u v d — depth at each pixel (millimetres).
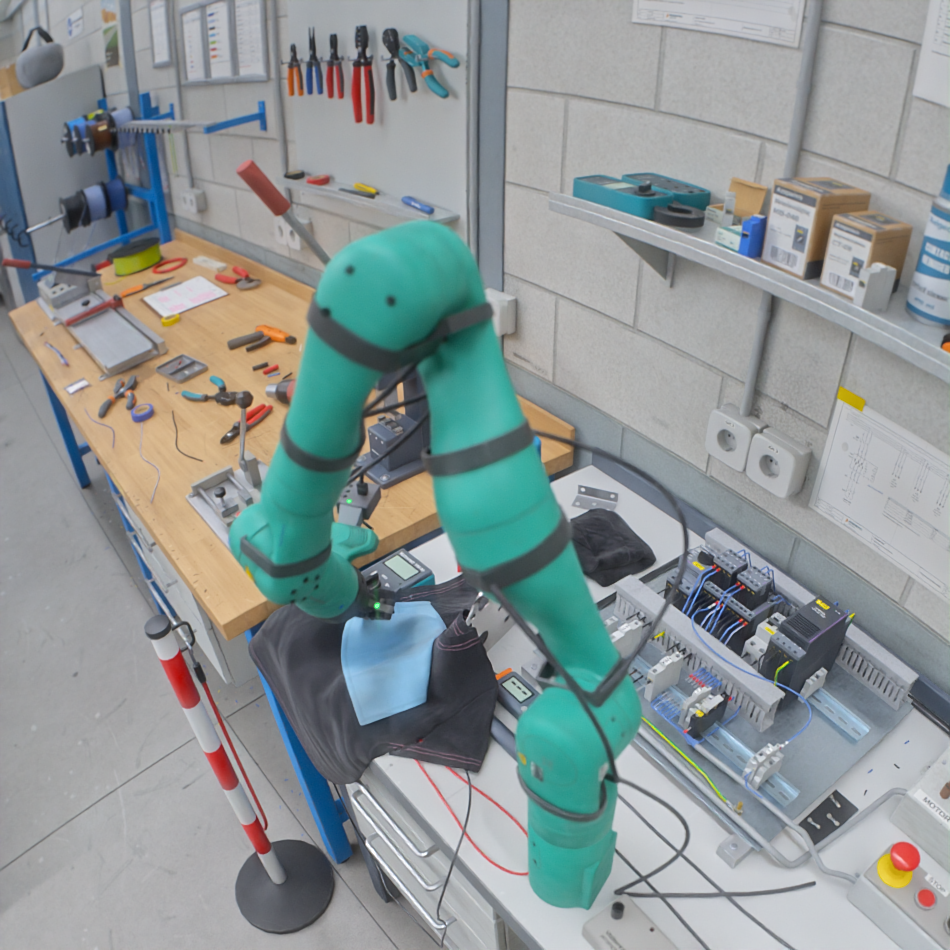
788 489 1153
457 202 1317
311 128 1474
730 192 841
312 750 1261
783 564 1311
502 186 1224
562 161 1099
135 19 1726
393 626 1124
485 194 1267
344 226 1670
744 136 851
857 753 1100
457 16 975
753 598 1112
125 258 2189
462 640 1082
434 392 580
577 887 930
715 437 1200
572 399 1469
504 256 1352
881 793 1094
